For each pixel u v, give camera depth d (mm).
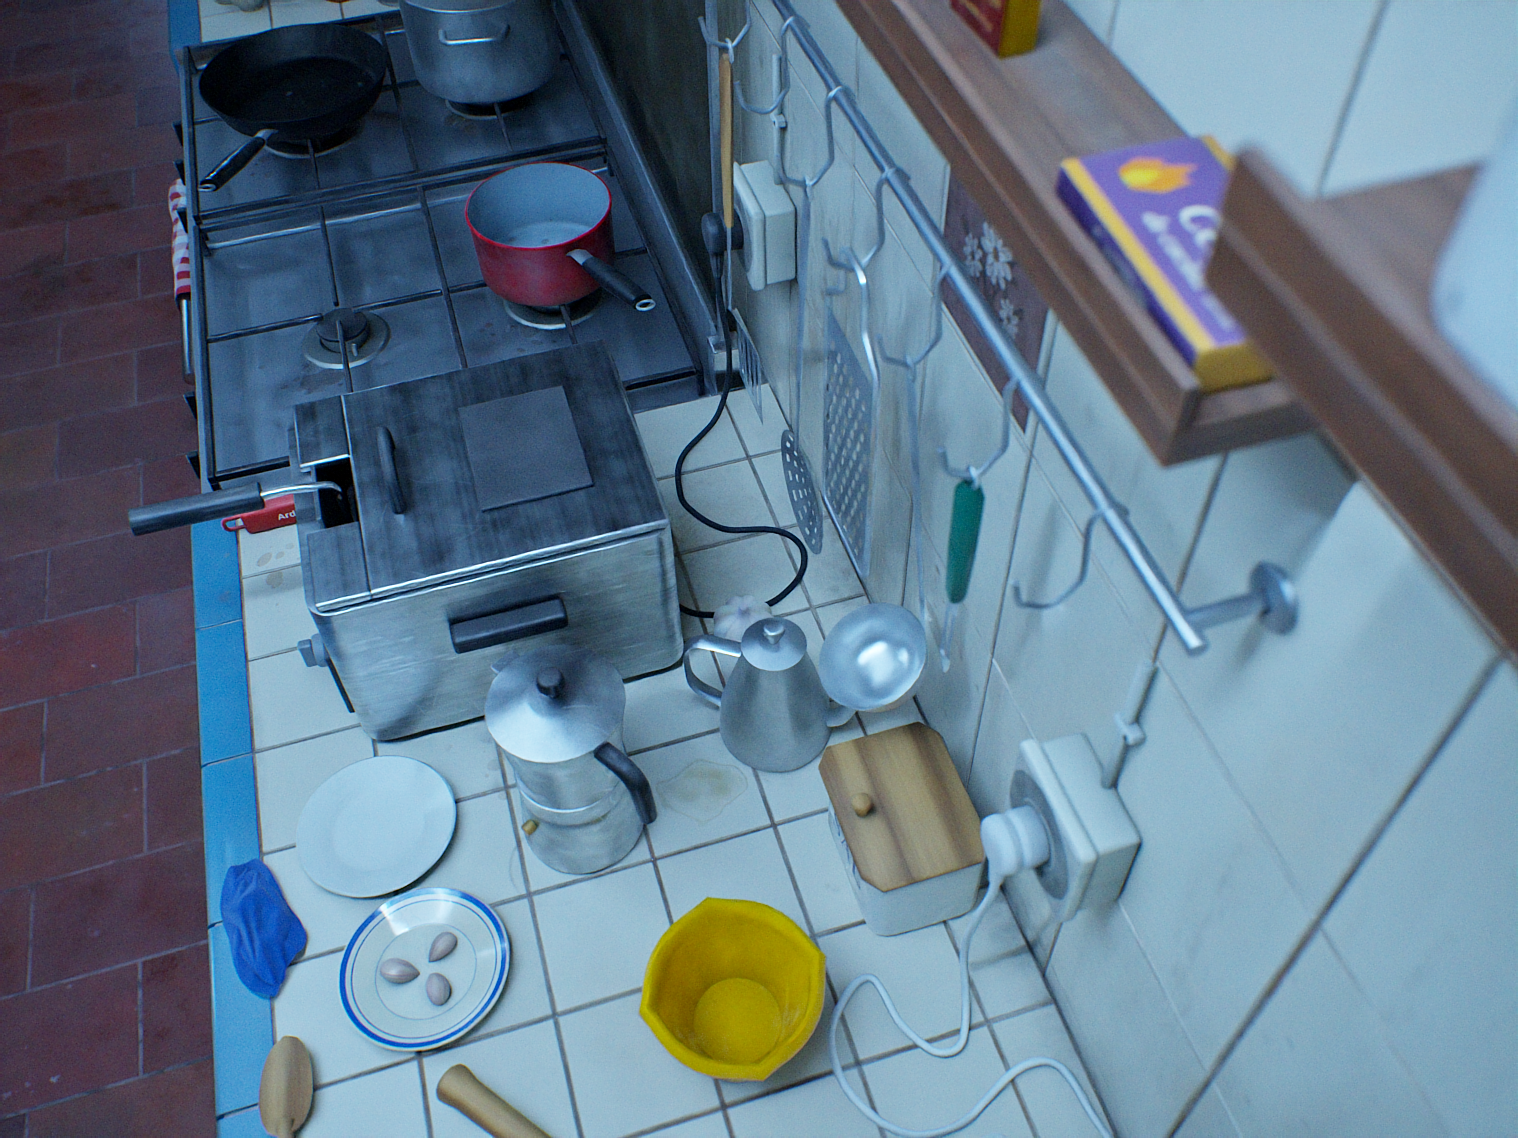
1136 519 673
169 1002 1904
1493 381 261
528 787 982
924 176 842
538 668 964
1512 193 248
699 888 1046
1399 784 513
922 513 1016
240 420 1434
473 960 1006
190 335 1744
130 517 1008
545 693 928
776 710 1064
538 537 1018
